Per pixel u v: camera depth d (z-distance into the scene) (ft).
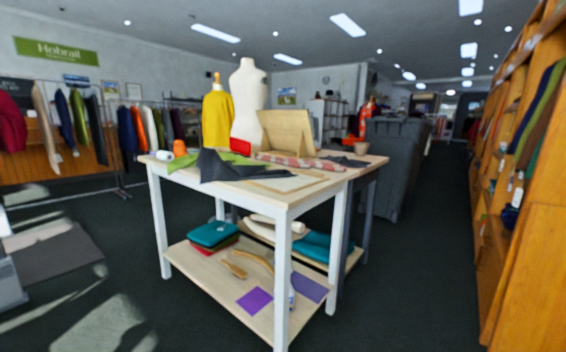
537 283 3.158
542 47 4.778
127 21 15.648
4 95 6.844
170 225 7.905
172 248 5.328
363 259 6.021
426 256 6.528
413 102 49.757
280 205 2.377
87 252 6.215
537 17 6.476
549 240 3.074
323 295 4.031
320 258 5.002
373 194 5.514
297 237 6.157
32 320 4.187
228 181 2.998
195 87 24.227
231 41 19.136
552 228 3.054
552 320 3.086
